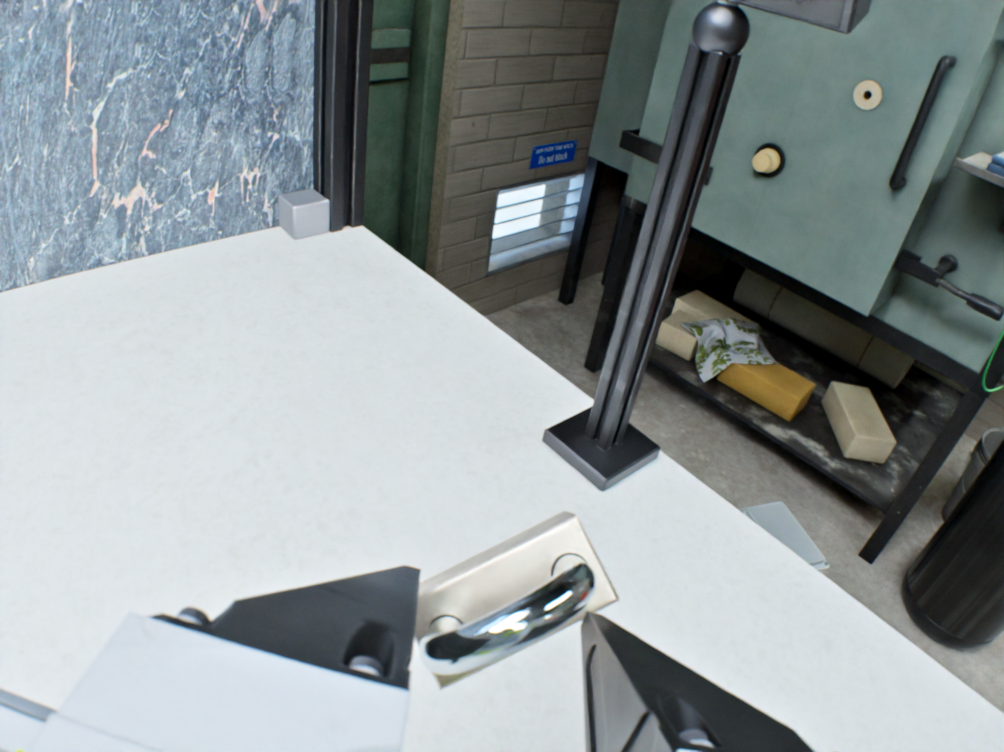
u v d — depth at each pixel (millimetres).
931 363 1324
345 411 475
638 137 1506
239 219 653
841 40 1127
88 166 529
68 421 425
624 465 452
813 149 1236
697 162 345
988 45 958
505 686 327
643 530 423
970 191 1167
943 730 327
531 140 1955
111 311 530
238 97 586
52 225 533
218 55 553
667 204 366
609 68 1911
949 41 999
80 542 353
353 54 604
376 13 1524
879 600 1486
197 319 538
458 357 545
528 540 168
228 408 459
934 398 1939
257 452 430
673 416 1948
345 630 111
